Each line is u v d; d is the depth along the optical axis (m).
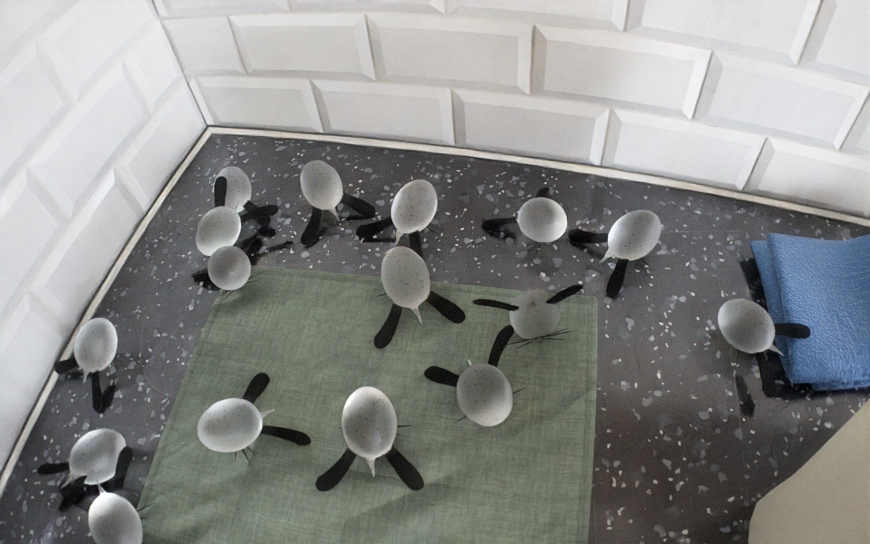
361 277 0.481
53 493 0.371
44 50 0.369
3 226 0.362
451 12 0.438
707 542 0.334
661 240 0.488
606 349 0.428
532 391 0.411
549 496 0.364
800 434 0.371
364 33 0.475
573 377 0.415
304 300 0.470
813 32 0.359
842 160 0.443
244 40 0.504
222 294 0.471
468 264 0.484
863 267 0.424
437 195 0.534
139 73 0.487
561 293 0.381
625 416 0.395
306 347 0.443
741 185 0.508
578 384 0.411
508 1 0.415
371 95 0.533
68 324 0.454
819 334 0.395
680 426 0.386
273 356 0.440
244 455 0.391
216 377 0.431
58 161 0.409
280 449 0.393
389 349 0.439
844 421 0.373
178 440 0.399
